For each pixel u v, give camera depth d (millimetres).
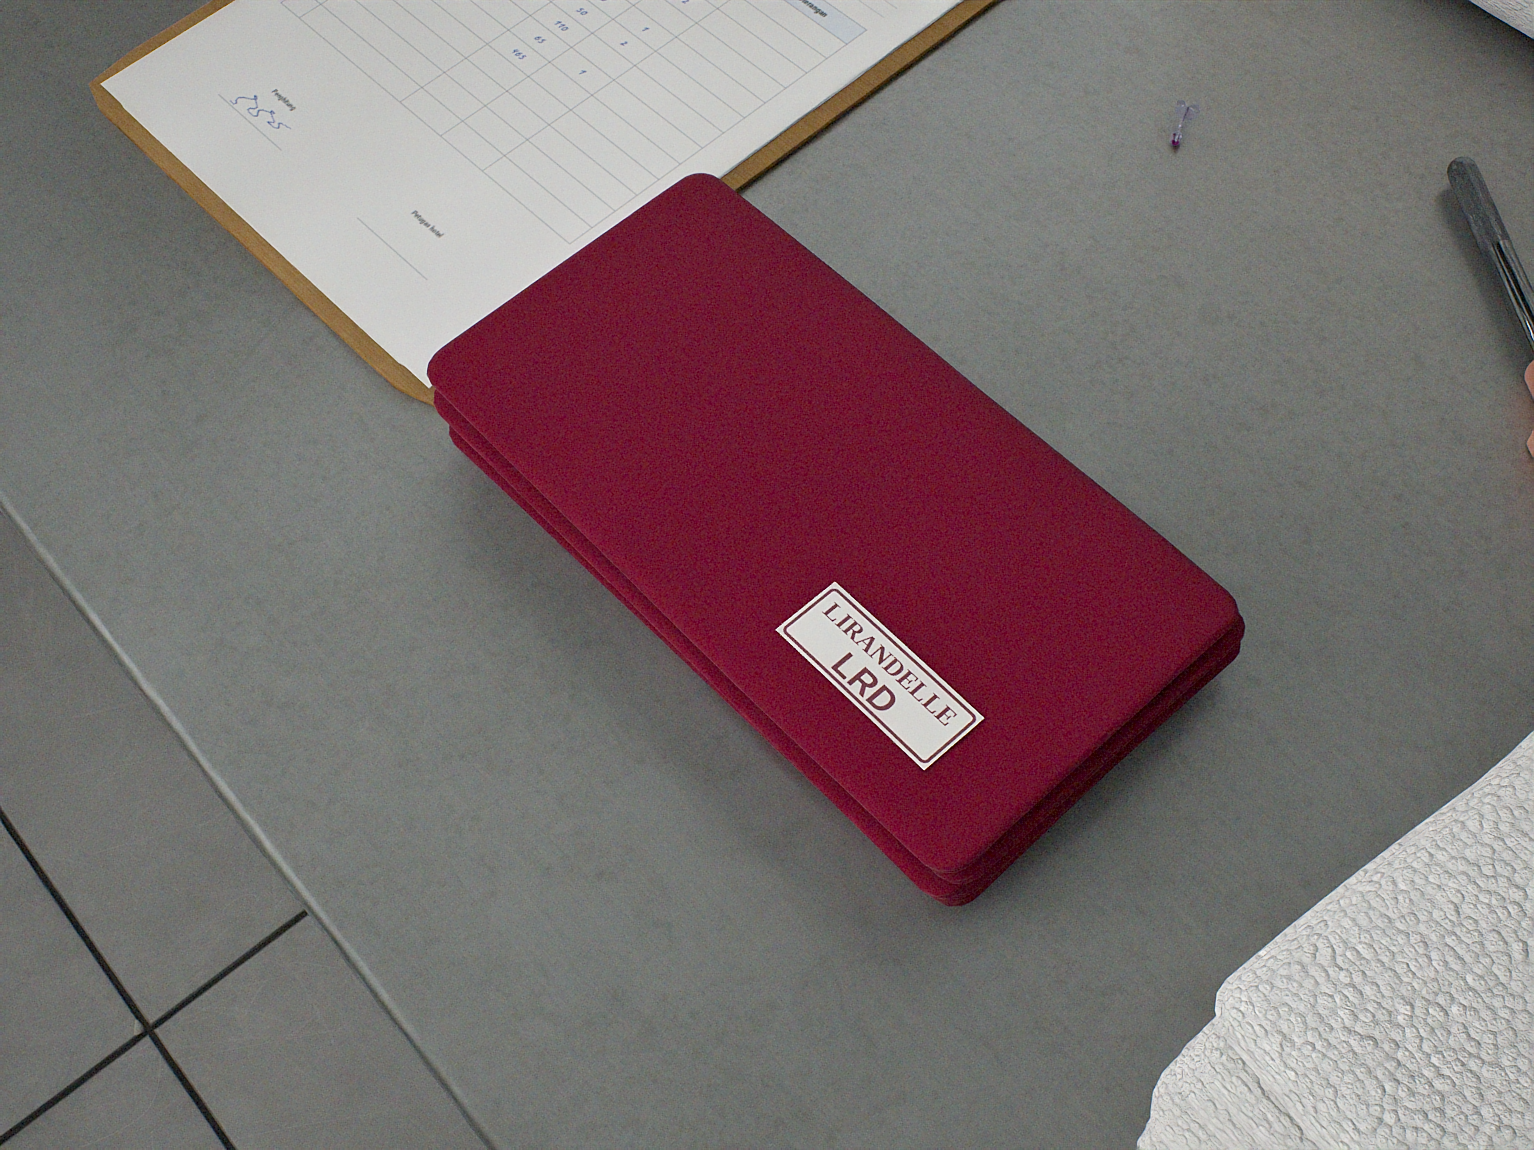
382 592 614
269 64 735
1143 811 562
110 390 662
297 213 695
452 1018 539
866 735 534
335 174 704
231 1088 1444
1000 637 548
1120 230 677
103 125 728
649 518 575
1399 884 404
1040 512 569
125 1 764
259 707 594
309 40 741
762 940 547
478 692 593
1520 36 717
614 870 560
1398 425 629
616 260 631
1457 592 595
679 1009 537
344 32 743
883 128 708
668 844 564
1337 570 601
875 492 576
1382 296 657
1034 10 737
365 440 645
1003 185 691
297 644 605
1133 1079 521
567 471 587
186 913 1519
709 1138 518
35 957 1506
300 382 659
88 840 1557
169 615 613
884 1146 515
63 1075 1456
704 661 566
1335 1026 388
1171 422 633
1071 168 694
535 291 626
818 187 695
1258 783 565
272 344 669
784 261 626
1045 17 734
